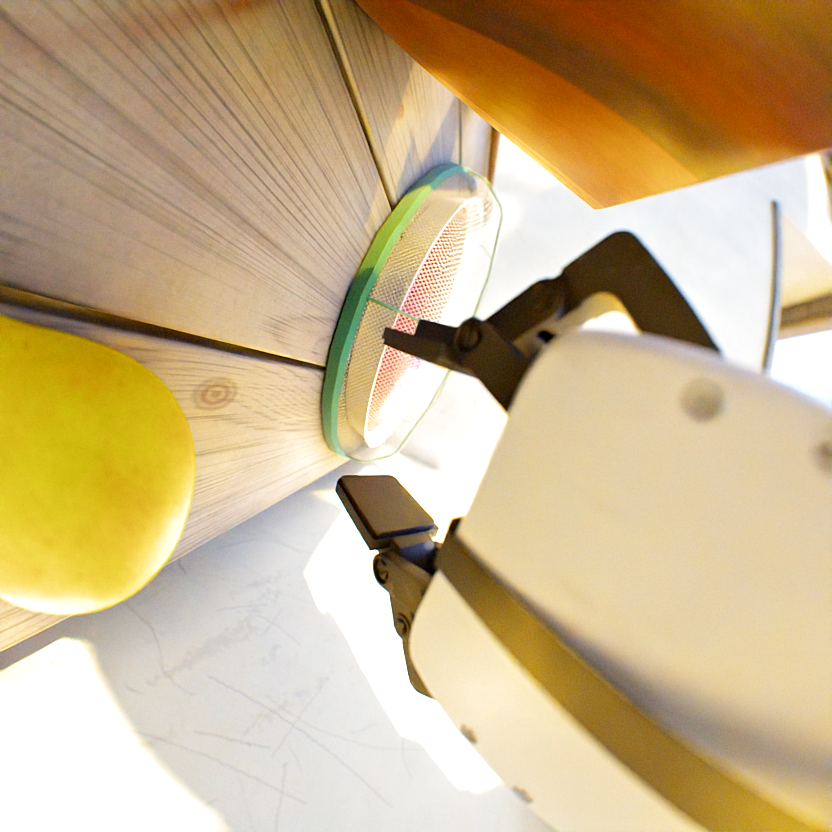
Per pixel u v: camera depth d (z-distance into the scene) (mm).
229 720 72
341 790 60
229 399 134
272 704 91
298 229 126
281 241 120
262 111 72
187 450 56
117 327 66
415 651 58
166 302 79
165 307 79
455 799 66
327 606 179
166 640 91
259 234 106
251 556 188
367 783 67
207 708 71
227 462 151
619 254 53
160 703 60
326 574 212
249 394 149
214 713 71
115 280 58
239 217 92
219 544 180
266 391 164
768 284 610
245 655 111
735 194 632
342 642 153
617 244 53
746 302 623
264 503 217
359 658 145
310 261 148
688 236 656
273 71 64
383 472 521
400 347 98
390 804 59
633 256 50
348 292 207
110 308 60
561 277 65
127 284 62
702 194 651
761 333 612
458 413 713
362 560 253
